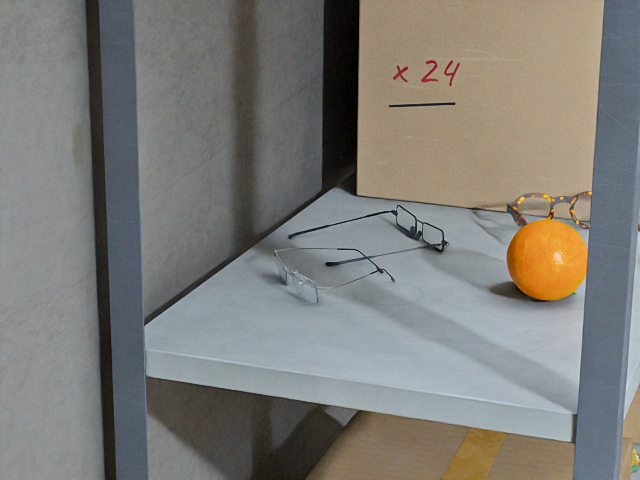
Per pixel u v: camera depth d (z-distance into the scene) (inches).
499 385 52.47
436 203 74.01
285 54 71.45
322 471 70.51
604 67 46.48
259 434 73.93
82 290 54.93
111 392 58.10
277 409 75.96
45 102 50.92
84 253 54.76
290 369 53.76
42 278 52.08
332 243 67.98
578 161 70.72
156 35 58.28
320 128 77.28
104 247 56.19
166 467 63.81
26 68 49.52
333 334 57.06
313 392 53.58
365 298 60.96
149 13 57.51
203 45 62.51
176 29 59.90
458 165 72.98
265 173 70.75
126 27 51.88
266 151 70.55
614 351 49.01
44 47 50.45
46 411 53.41
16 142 49.45
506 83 70.90
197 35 61.84
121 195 53.86
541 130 70.94
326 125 78.10
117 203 54.02
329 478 69.82
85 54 53.16
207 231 65.09
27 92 49.75
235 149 67.00
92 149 54.44
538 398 51.41
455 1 70.70
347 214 72.41
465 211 73.06
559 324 58.29
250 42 67.23
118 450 57.11
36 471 53.22
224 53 64.65
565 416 50.44
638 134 46.71
